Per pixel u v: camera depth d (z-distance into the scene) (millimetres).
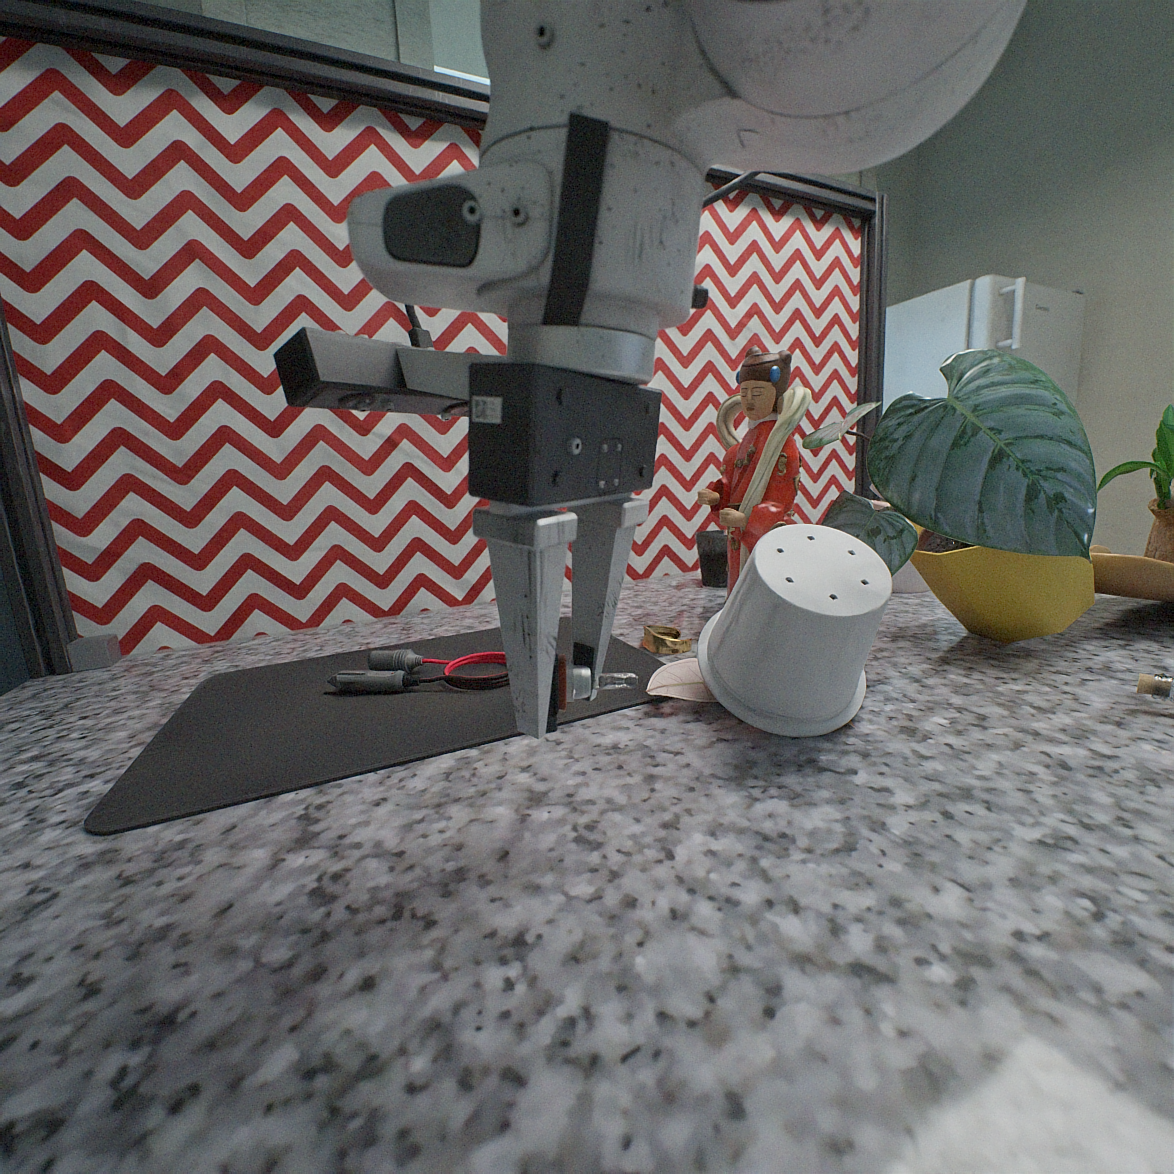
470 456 197
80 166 582
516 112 165
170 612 683
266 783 343
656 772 336
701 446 1005
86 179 586
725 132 178
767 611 330
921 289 2174
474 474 198
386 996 193
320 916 233
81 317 603
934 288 2126
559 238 165
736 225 969
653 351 210
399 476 781
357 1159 144
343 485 750
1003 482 421
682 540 1017
